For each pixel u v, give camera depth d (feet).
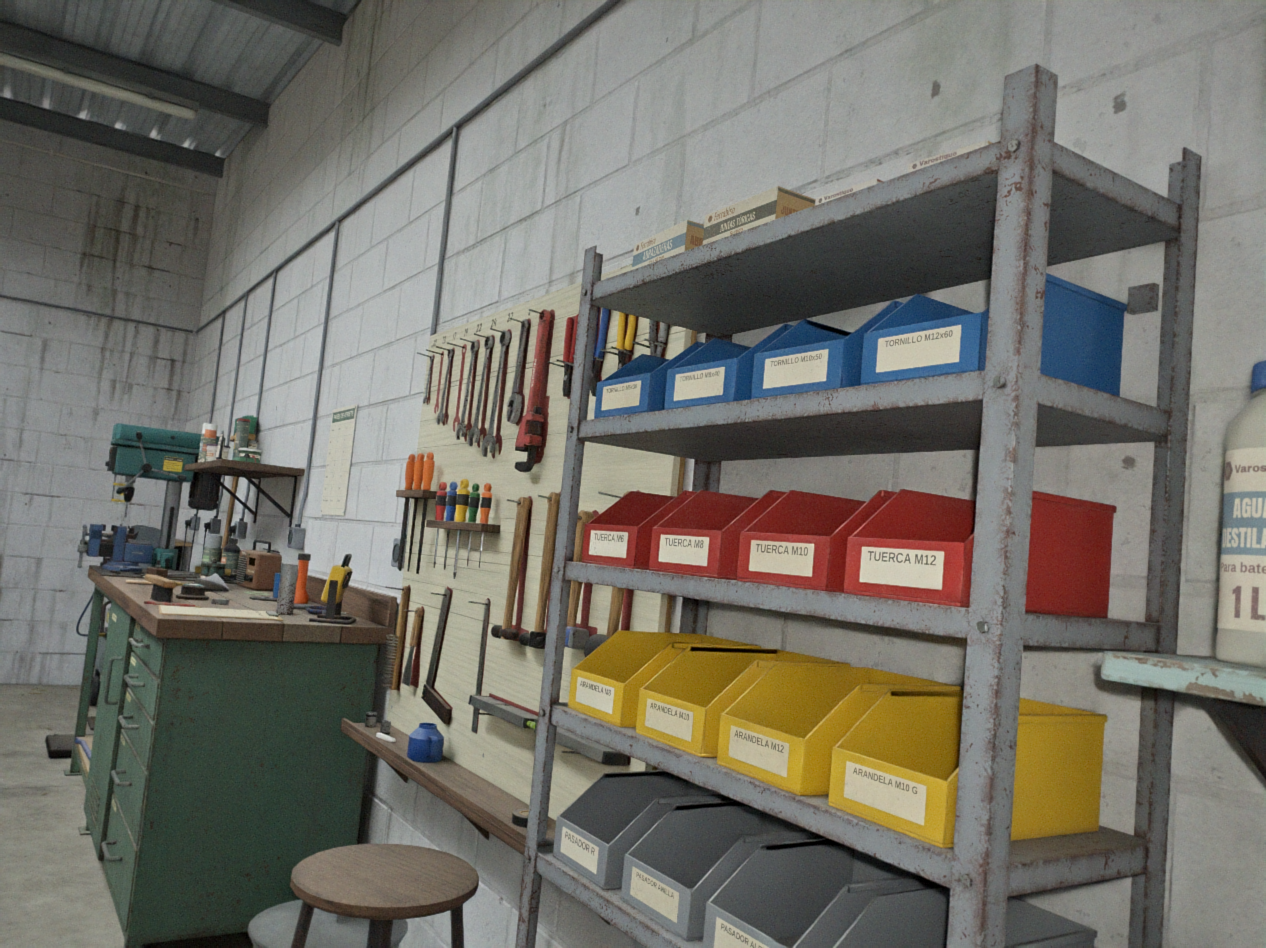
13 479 20.490
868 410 3.385
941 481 4.302
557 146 7.927
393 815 9.107
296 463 13.607
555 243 7.740
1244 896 3.110
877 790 3.200
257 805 8.927
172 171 22.224
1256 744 2.537
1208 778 3.241
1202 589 3.339
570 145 7.731
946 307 3.726
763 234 3.983
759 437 4.358
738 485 5.477
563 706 4.950
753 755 3.707
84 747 13.369
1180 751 3.325
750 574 3.871
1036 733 3.206
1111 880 3.467
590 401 6.740
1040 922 3.517
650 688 4.442
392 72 12.042
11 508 20.463
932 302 3.683
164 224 22.115
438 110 10.452
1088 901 3.526
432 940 8.072
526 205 8.283
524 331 7.650
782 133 5.526
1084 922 3.528
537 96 8.370
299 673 9.146
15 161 20.596
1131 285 3.675
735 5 6.066
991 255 3.849
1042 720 3.208
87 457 21.227
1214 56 3.518
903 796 3.108
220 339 19.608
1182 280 3.385
